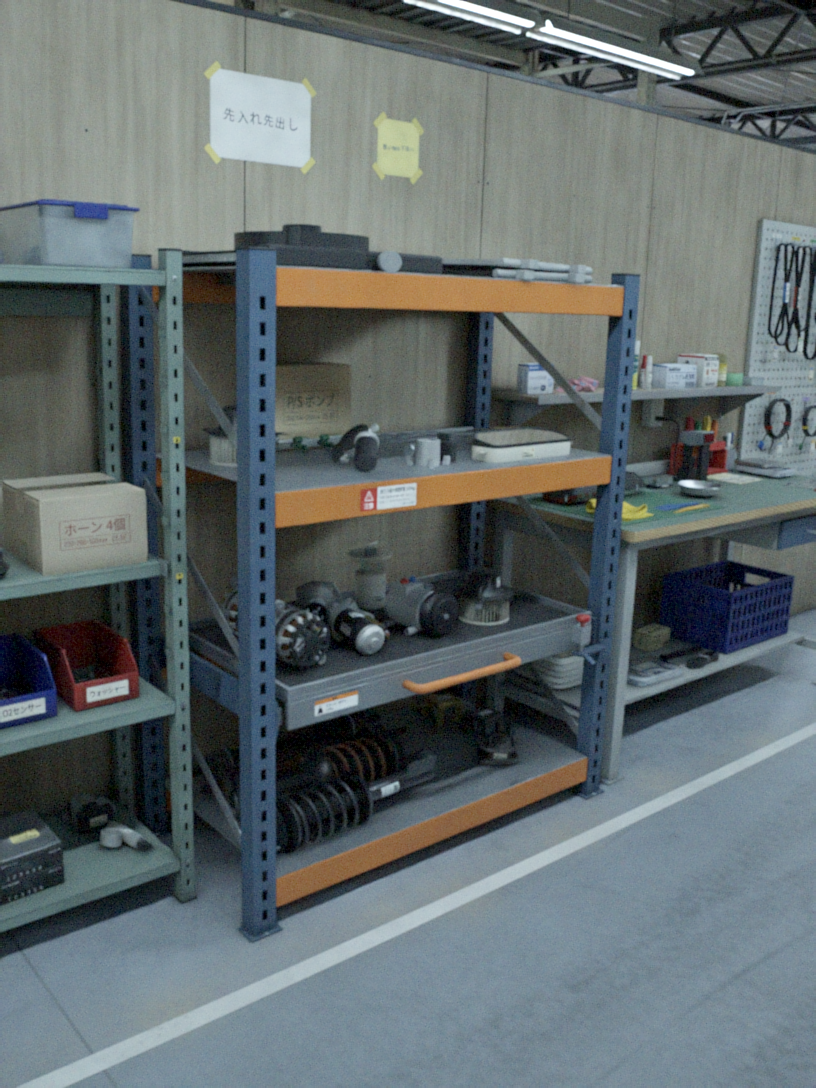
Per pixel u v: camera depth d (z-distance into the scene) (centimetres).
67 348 232.7
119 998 202.8
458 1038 195.0
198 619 263.0
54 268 189.1
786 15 790.3
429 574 321.4
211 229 250.0
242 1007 201.8
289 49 253.6
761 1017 202.5
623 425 273.2
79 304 230.8
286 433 260.1
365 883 248.0
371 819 252.9
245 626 209.1
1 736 203.3
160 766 263.8
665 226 363.3
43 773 249.4
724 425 412.3
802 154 412.1
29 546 211.2
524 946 224.7
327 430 268.7
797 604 482.8
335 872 236.9
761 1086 183.5
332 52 261.8
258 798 217.5
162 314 207.2
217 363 258.6
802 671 406.1
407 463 243.6
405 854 251.1
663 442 387.5
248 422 198.2
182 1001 202.8
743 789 302.9
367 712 315.8
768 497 343.3
